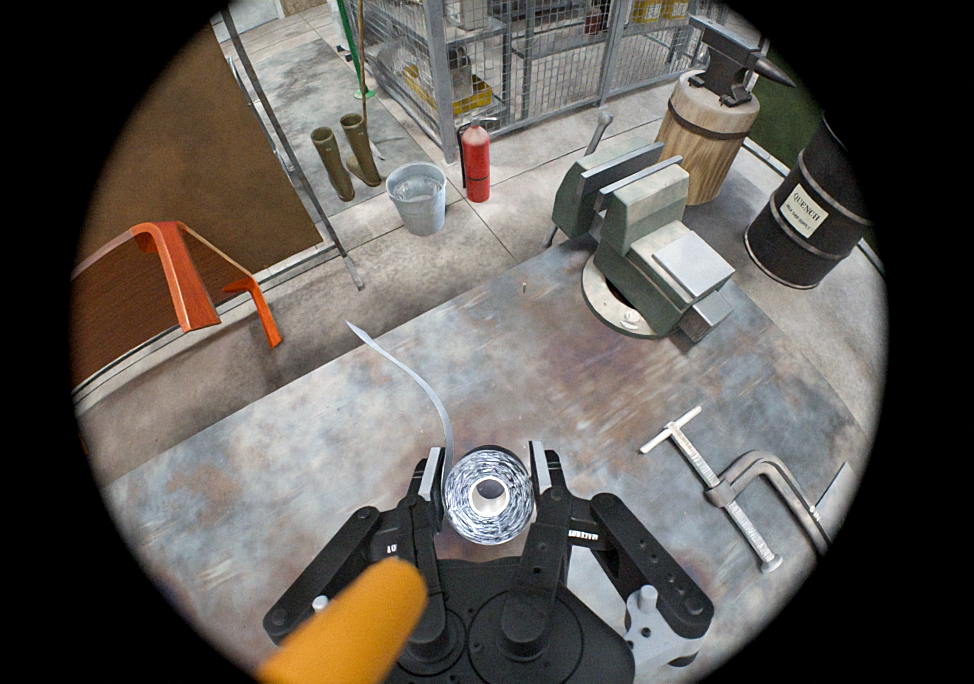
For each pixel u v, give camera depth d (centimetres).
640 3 195.8
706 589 37.5
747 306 55.2
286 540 42.3
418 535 12.1
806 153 126.2
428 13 137.6
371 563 13.8
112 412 143.1
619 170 47.0
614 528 11.9
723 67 137.0
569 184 50.4
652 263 45.5
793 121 159.1
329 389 51.7
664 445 46.0
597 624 8.9
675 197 45.7
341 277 172.1
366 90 250.2
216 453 47.7
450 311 57.1
